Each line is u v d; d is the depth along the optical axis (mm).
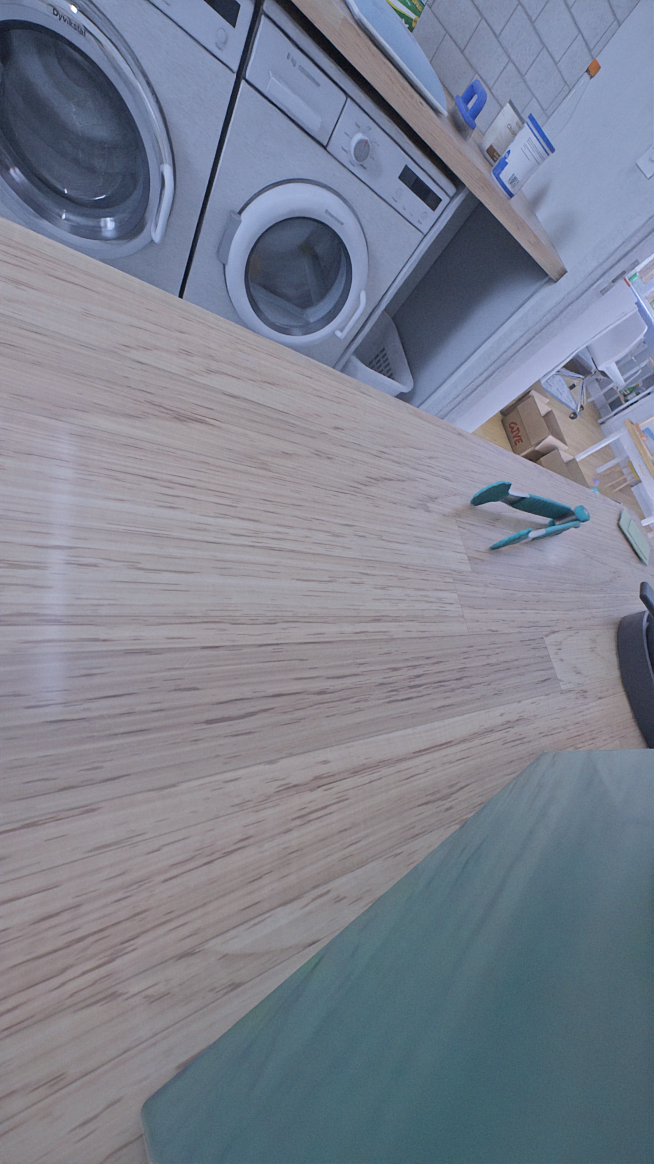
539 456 2893
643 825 127
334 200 999
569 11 1112
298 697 145
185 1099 84
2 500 114
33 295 143
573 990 81
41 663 105
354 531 197
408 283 1800
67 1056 82
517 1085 67
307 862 126
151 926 98
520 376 1728
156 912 100
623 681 319
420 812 158
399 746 164
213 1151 72
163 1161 73
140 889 100
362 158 933
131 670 117
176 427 158
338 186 996
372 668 171
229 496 161
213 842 113
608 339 3866
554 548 337
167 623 128
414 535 225
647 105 1092
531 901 110
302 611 161
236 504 161
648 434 3380
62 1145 78
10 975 82
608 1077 64
